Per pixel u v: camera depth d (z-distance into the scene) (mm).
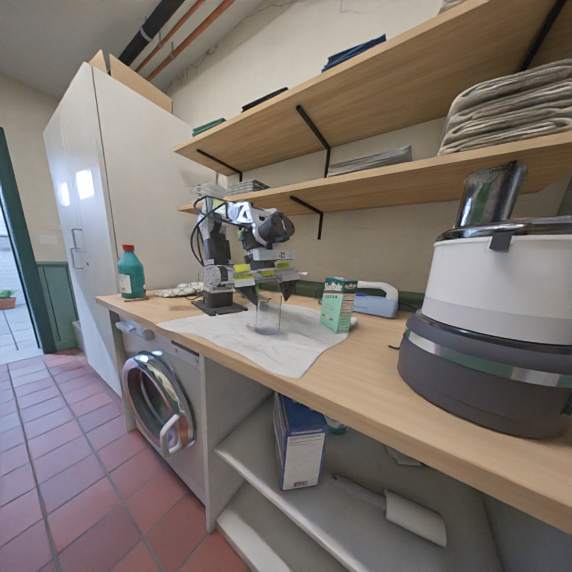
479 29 373
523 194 539
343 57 516
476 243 214
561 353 188
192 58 1093
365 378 301
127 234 837
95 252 918
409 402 253
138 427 944
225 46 979
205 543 594
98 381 1306
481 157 367
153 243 926
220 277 608
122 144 769
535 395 193
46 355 1595
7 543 577
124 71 872
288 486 448
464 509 432
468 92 408
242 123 664
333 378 298
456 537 386
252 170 1016
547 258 180
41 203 1457
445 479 490
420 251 686
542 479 167
